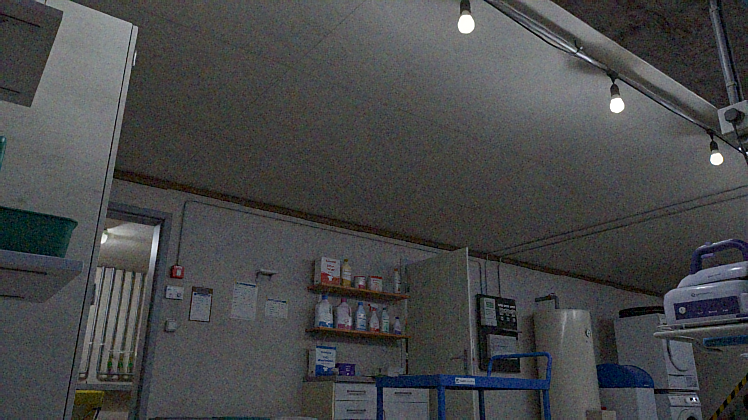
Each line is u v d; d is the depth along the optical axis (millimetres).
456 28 2598
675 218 5173
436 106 3279
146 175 4325
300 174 4274
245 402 4363
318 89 3115
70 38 1724
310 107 3305
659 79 2984
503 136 3635
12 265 923
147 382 3978
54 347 1489
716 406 7729
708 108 3267
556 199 4731
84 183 1640
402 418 4633
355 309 5197
